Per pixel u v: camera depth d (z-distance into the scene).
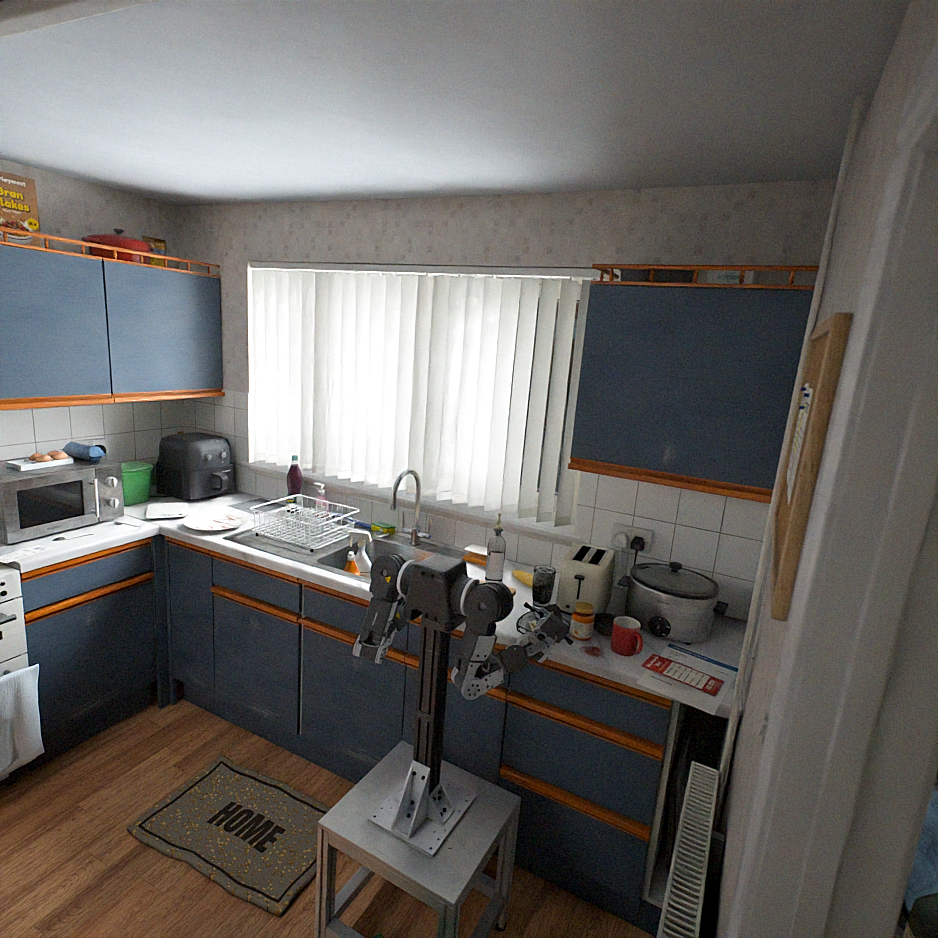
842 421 0.593
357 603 2.181
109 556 2.448
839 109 1.303
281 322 2.893
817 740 0.636
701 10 0.964
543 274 2.248
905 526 0.558
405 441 2.712
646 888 1.849
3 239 2.179
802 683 0.633
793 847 0.667
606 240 2.116
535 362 2.312
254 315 2.947
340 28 1.108
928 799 0.604
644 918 1.908
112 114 1.716
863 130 1.333
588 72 1.205
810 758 0.643
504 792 1.812
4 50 1.349
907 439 0.547
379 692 2.204
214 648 2.611
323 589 2.231
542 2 0.972
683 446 1.805
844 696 0.607
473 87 1.317
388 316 2.599
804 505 0.847
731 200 1.919
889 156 0.751
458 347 2.510
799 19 0.973
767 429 1.693
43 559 2.201
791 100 1.272
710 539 2.116
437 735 1.655
